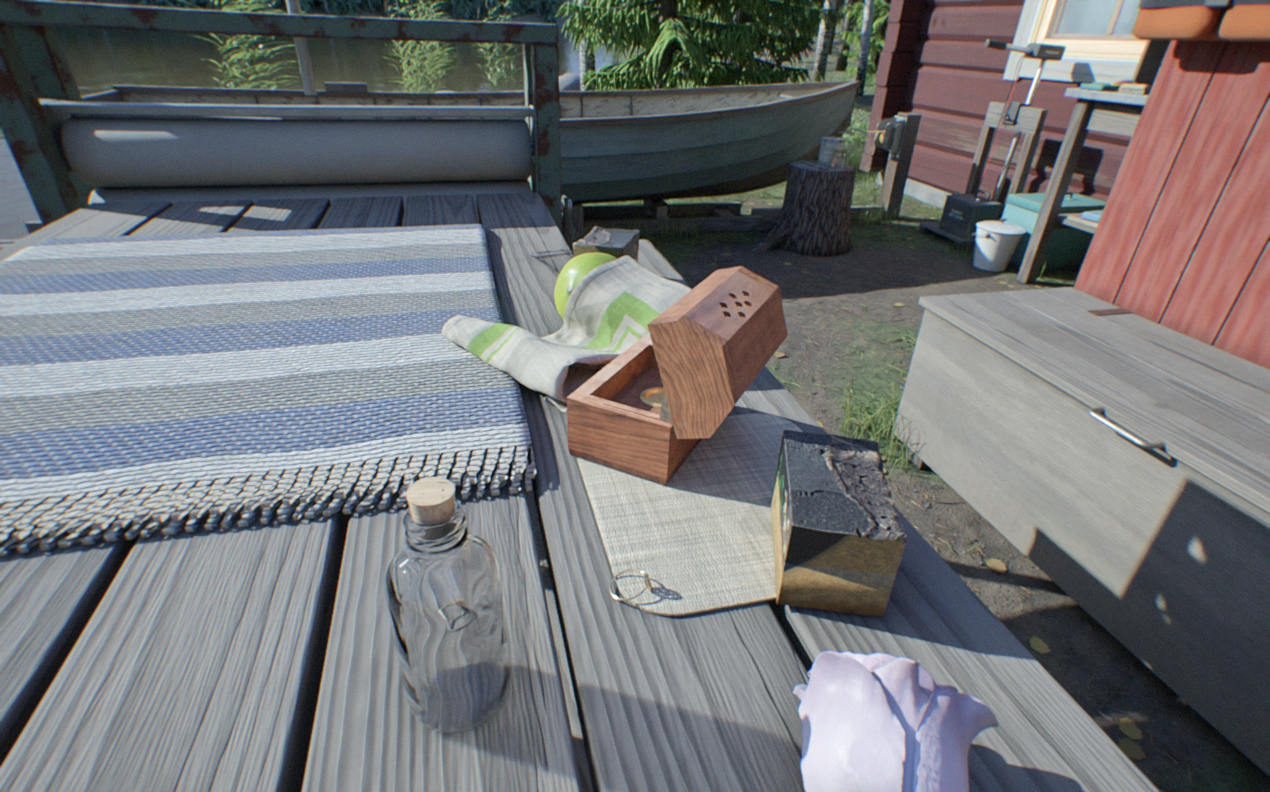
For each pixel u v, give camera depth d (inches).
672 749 9.74
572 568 12.91
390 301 23.57
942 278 130.79
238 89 142.10
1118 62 131.50
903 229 162.40
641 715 10.21
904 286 125.97
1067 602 56.48
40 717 9.87
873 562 11.36
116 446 15.29
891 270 133.72
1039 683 10.96
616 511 14.33
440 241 29.90
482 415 17.03
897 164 163.48
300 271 26.00
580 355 17.66
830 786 7.94
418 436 16.09
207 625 11.40
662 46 217.39
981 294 69.17
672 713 10.25
